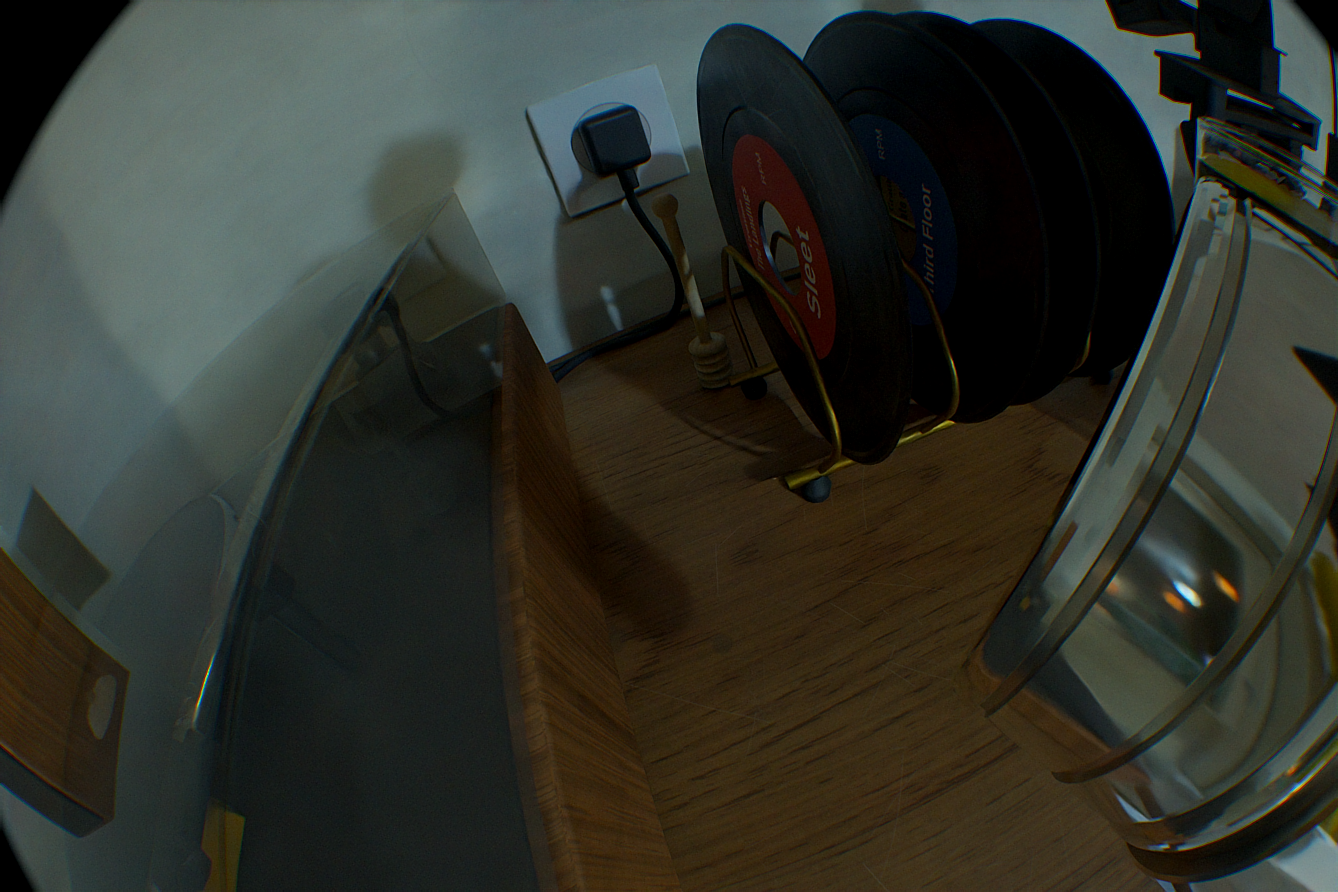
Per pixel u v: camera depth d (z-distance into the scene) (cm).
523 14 19.2
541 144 25.5
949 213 14.1
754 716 17.0
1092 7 21.5
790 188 14.1
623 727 15.1
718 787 15.7
